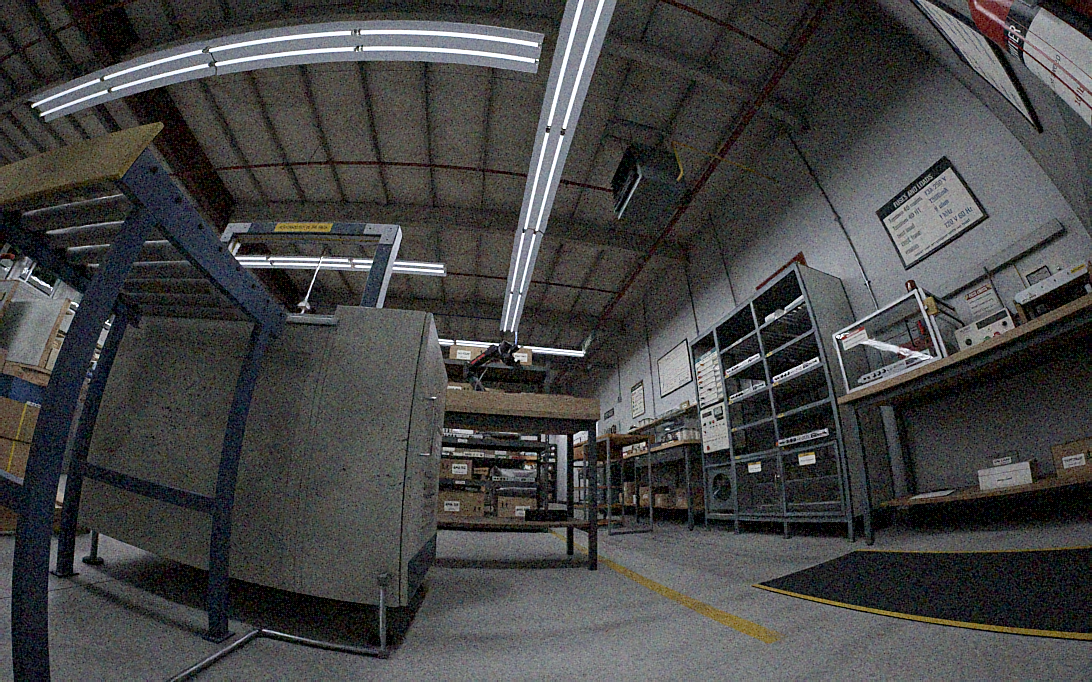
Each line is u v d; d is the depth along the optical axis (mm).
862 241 1990
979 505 1057
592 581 1414
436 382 1173
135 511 550
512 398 1842
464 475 3332
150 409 654
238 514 651
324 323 870
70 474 426
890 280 1778
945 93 1094
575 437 9799
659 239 3982
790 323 2374
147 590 496
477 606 1040
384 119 2780
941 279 1398
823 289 2073
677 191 2548
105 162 240
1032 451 823
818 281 2090
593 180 3687
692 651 662
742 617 821
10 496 134
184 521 595
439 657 642
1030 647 201
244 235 1196
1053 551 409
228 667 375
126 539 514
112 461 565
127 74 1045
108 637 267
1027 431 864
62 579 319
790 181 2685
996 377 1033
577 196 3936
